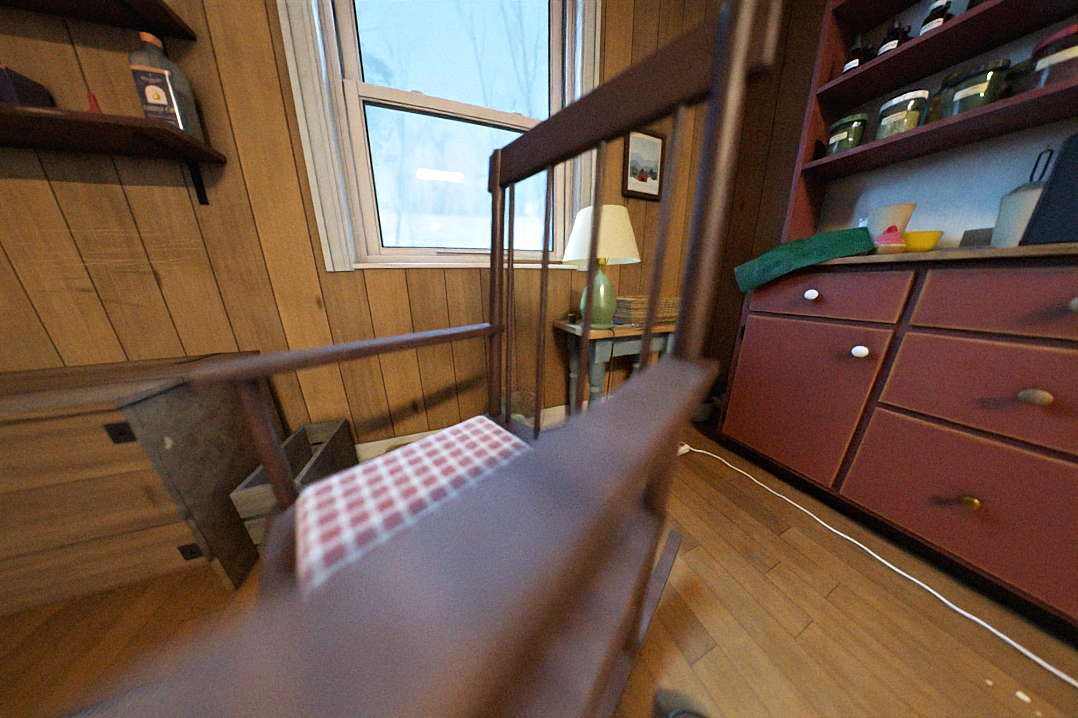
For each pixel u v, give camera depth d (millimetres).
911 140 638
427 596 68
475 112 876
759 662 449
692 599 557
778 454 866
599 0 853
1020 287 436
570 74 944
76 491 403
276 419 786
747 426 961
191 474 505
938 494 548
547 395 1237
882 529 678
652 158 1104
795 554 642
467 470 370
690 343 288
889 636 470
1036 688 387
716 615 525
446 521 91
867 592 547
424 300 926
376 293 862
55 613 499
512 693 184
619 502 104
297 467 781
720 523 744
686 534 715
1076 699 371
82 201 558
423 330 952
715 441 1153
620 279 1220
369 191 826
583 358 413
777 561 627
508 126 932
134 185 585
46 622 483
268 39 606
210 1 551
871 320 628
